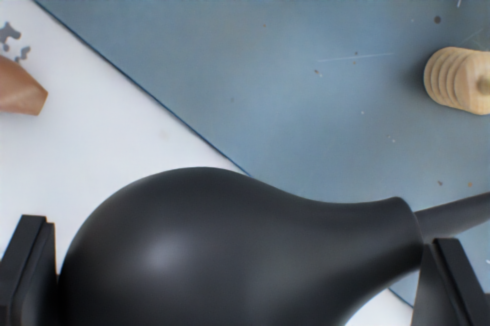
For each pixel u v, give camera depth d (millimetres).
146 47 284
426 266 195
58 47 278
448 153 320
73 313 182
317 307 186
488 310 169
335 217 198
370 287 198
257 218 184
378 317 326
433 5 309
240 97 295
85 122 284
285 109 300
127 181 292
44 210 285
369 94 308
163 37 285
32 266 174
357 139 309
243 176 197
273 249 181
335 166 309
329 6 298
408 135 315
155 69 286
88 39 278
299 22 296
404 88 311
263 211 186
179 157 295
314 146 305
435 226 206
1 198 281
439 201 323
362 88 307
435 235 206
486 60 289
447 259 187
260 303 176
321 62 301
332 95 304
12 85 261
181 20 285
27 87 264
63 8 274
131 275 175
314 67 301
